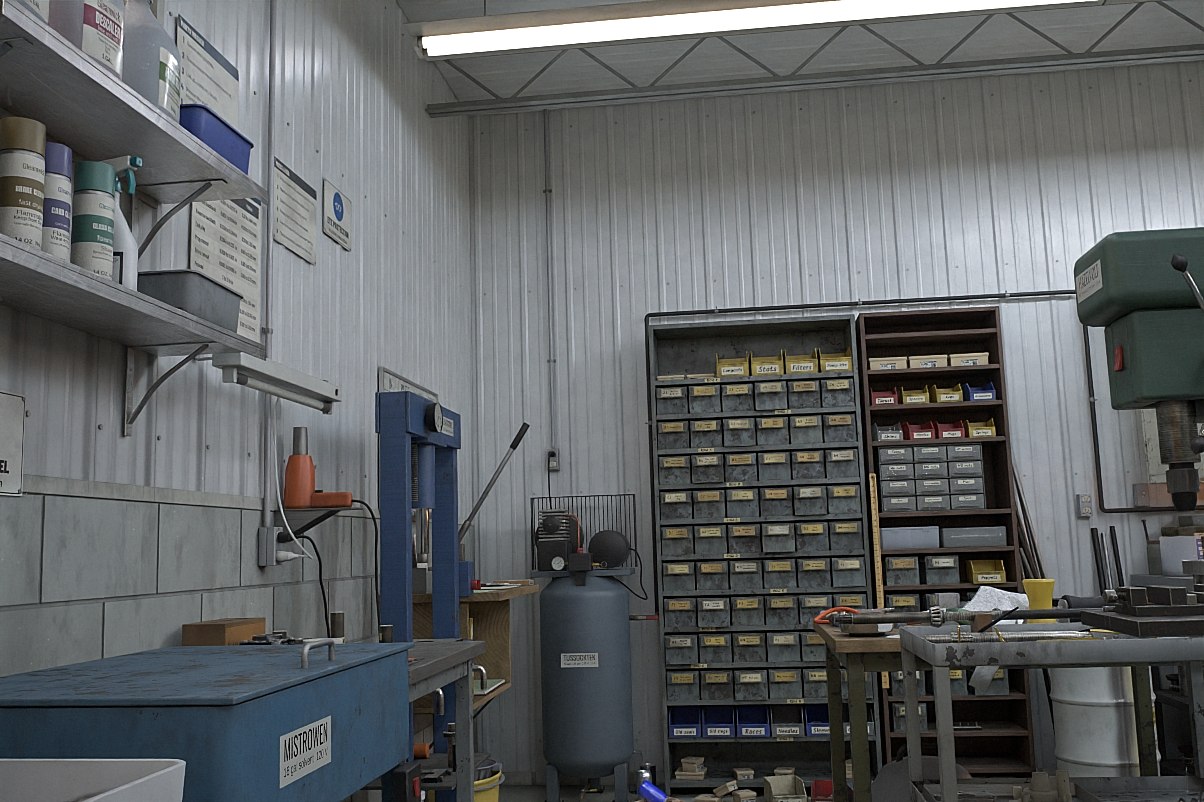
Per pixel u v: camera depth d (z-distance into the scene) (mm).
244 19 2938
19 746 1437
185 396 2525
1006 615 2321
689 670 4999
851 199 5243
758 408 4866
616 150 5424
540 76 5103
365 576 3695
